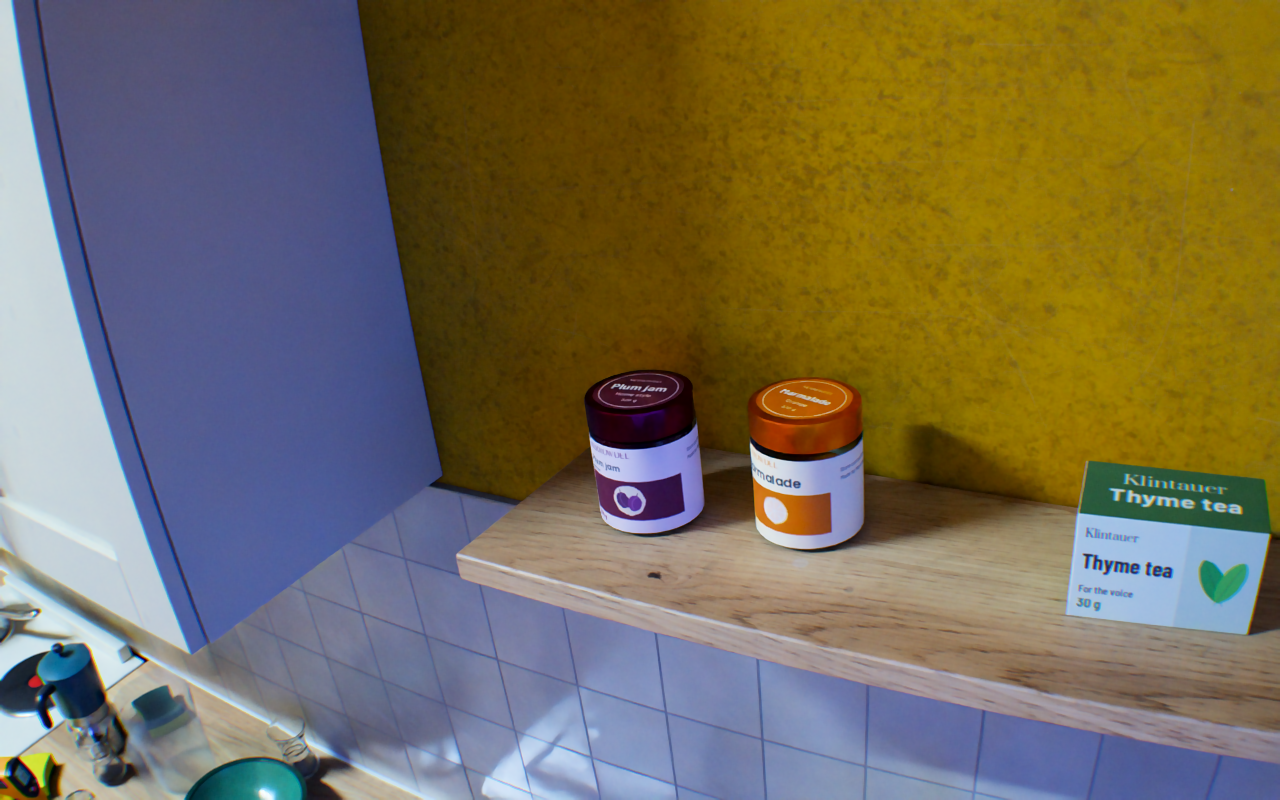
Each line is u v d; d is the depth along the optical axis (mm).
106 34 622
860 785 893
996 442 702
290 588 1244
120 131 650
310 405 851
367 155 864
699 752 981
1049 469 689
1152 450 643
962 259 661
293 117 787
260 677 1405
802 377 702
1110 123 572
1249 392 590
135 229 677
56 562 864
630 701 999
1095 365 642
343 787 1328
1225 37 511
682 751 993
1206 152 547
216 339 757
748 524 720
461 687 1138
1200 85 532
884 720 847
